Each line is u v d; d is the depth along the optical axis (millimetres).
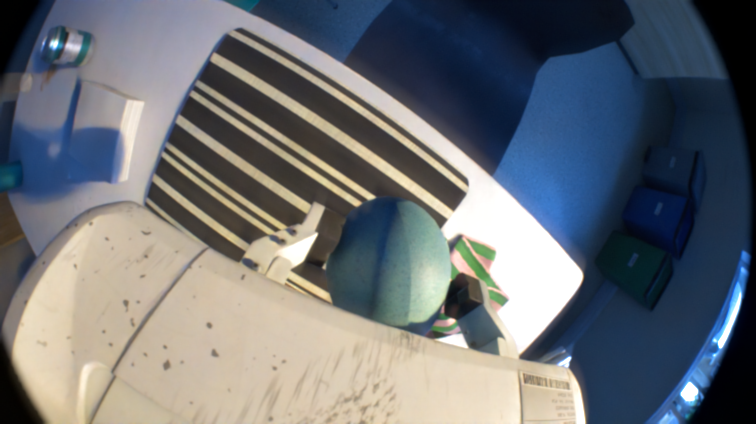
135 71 243
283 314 52
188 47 245
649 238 979
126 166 269
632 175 1109
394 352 58
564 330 1375
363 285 94
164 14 225
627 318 987
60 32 116
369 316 95
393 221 100
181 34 238
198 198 293
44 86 203
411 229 99
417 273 93
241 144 280
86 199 282
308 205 303
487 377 63
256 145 281
